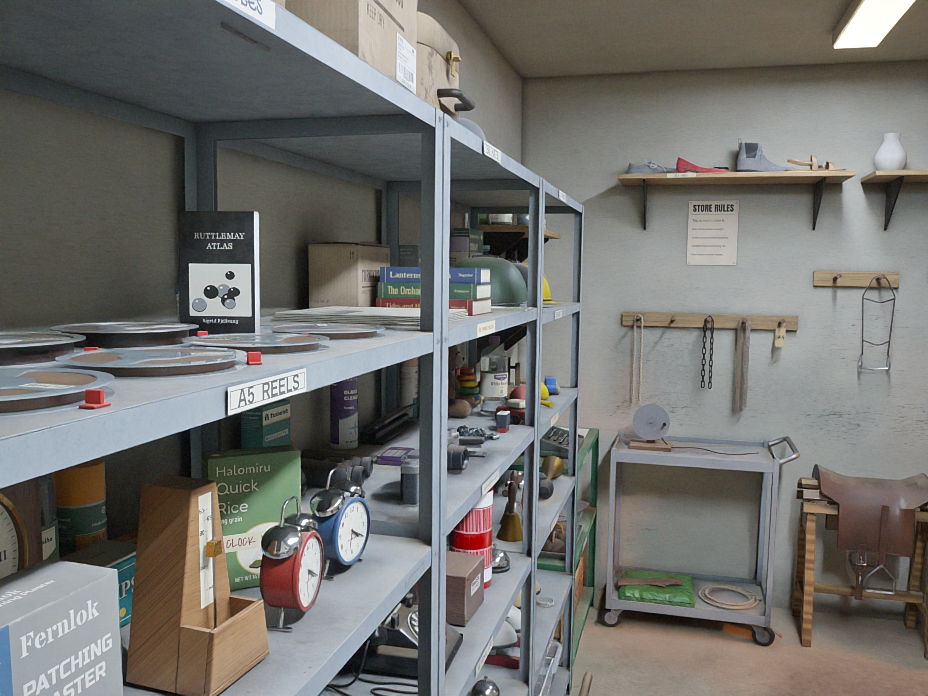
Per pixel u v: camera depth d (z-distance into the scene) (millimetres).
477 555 1914
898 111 3720
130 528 1290
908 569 3886
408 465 1451
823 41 3411
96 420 540
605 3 2977
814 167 3624
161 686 838
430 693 1325
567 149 4143
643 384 4147
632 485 4209
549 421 2445
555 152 4160
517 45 3556
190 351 843
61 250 1124
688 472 4126
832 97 3790
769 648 3623
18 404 539
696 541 4146
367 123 1299
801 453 3971
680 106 3976
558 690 3054
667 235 4049
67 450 515
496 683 2287
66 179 1127
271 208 1694
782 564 4042
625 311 4138
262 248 1664
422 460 1327
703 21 3171
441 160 1270
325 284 1781
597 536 4283
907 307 3785
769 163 3793
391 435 2038
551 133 4157
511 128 3949
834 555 3972
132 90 1126
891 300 3725
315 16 981
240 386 711
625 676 3362
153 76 1042
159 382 694
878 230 3789
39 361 807
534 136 4182
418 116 1160
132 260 1271
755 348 3985
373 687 1530
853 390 3881
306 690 870
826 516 3885
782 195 3888
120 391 641
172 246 1370
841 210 3824
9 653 554
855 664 3475
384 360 1065
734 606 3743
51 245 1105
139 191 1281
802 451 3969
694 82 3949
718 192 3965
